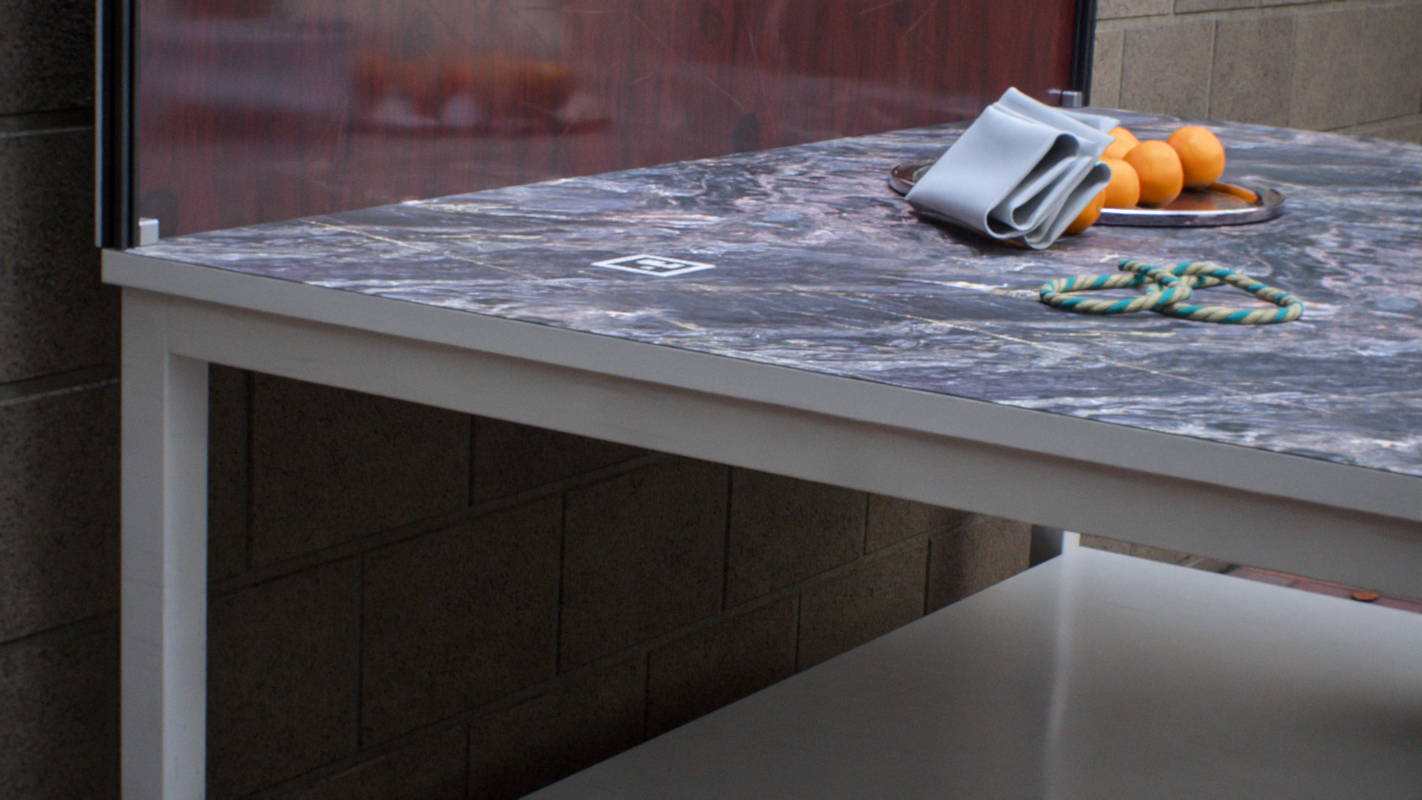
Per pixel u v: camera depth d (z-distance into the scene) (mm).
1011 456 1616
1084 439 1578
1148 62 3663
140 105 1993
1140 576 3264
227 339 1942
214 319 1946
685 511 2873
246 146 2095
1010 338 1803
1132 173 2344
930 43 2982
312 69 2145
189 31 2024
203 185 2062
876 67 2890
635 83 2521
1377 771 2620
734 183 2475
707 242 2136
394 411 2441
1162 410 1605
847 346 1750
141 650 2038
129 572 2032
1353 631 3079
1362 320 1935
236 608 2307
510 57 2356
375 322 1853
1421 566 1489
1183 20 3744
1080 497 1596
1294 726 2742
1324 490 1503
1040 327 1848
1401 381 1725
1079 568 3286
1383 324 1924
